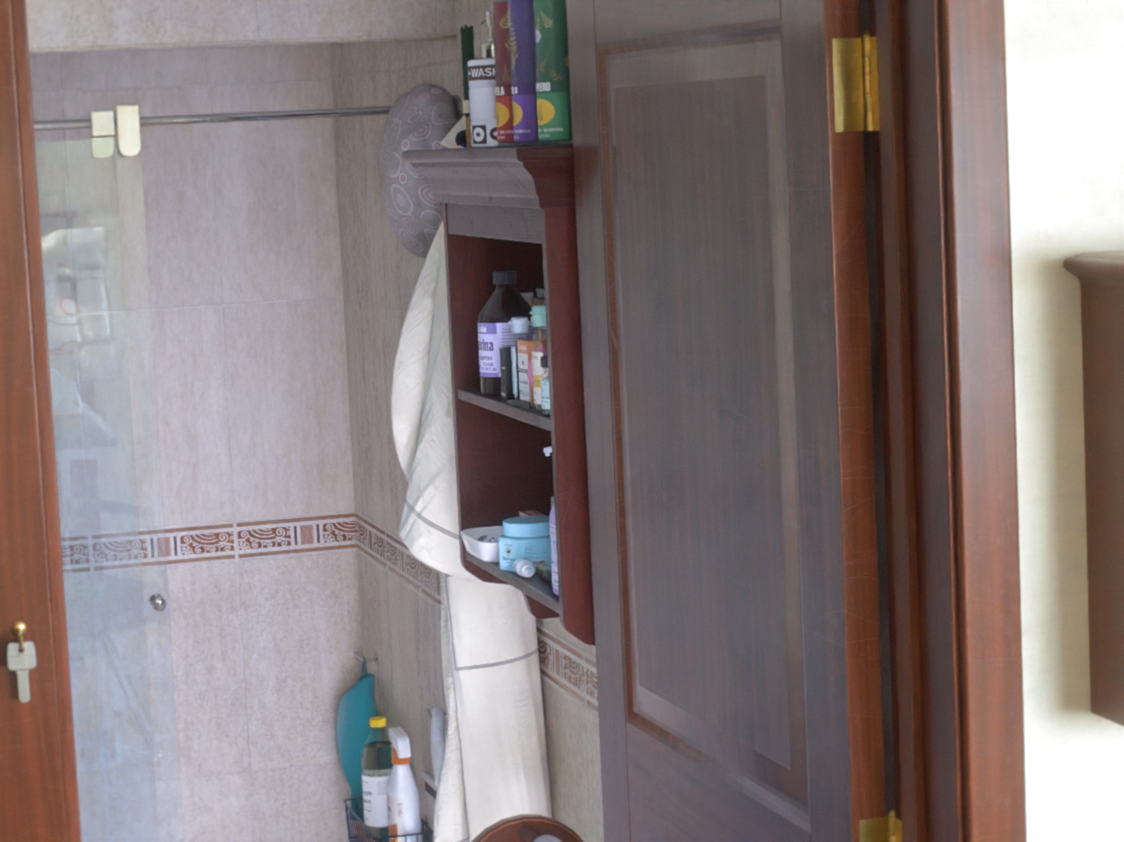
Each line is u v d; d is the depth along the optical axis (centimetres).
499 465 398.5
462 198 378.2
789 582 276.6
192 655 552.6
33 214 228.8
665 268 305.3
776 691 282.0
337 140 548.4
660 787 320.5
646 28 304.7
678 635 310.6
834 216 258.0
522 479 399.7
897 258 251.7
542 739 417.7
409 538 416.3
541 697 418.6
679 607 309.5
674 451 307.1
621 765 334.4
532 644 416.8
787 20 264.6
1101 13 247.0
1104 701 250.2
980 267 244.4
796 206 266.0
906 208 251.6
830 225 258.2
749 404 283.2
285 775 560.5
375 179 515.2
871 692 263.8
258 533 554.2
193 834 556.1
